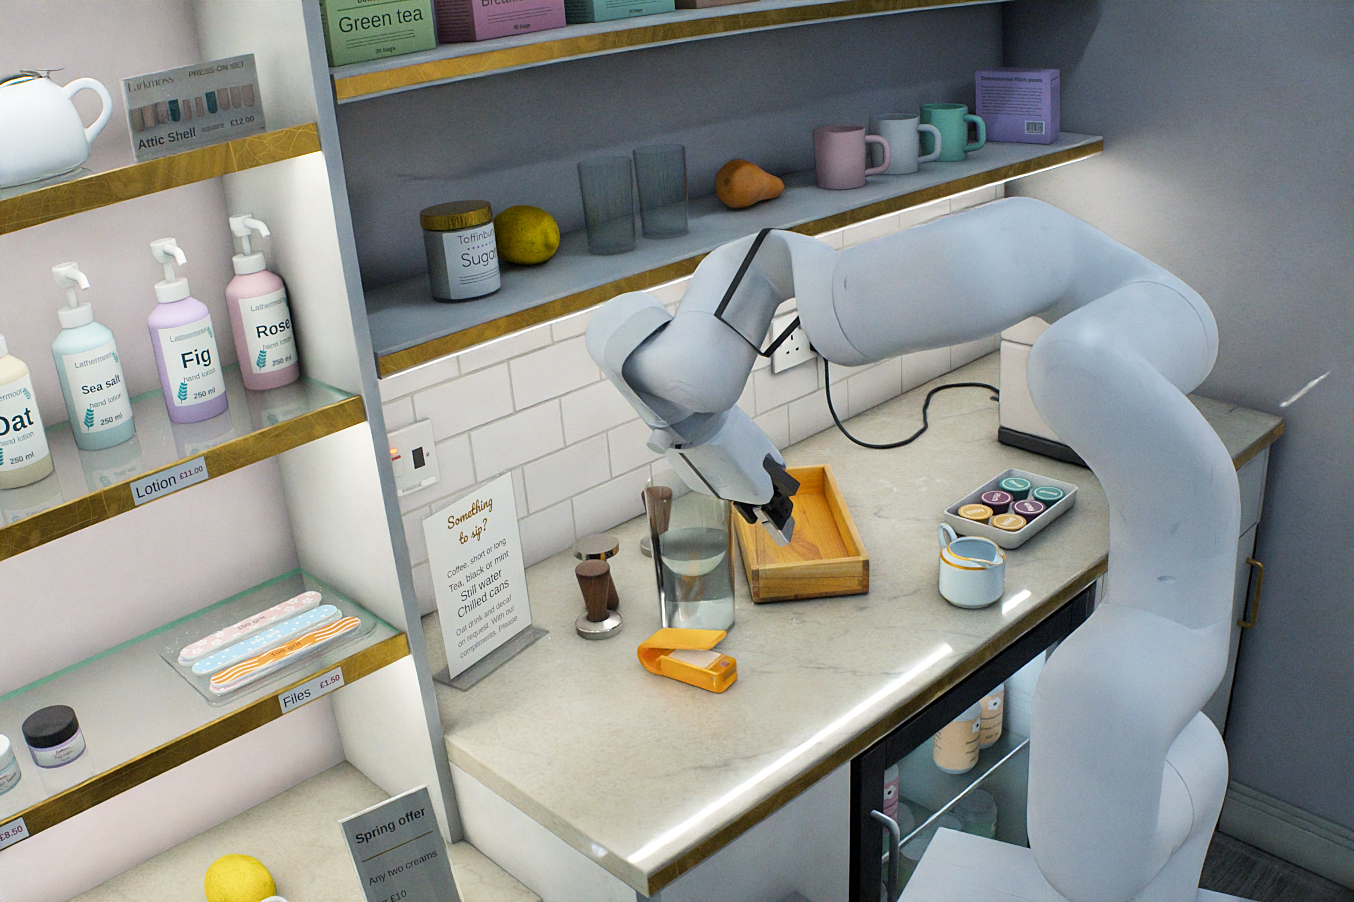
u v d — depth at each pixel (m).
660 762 1.353
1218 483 0.727
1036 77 1.982
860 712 1.400
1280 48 1.808
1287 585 2.151
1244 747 2.336
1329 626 2.109
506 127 1.562
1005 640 1.537
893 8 1.628
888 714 1.403
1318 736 2.197
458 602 1.507
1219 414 2.058
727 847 1.279
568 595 1.701
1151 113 2.028
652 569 1.745
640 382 1.049
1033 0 2.111
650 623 1.616
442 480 1.641
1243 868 2.318
